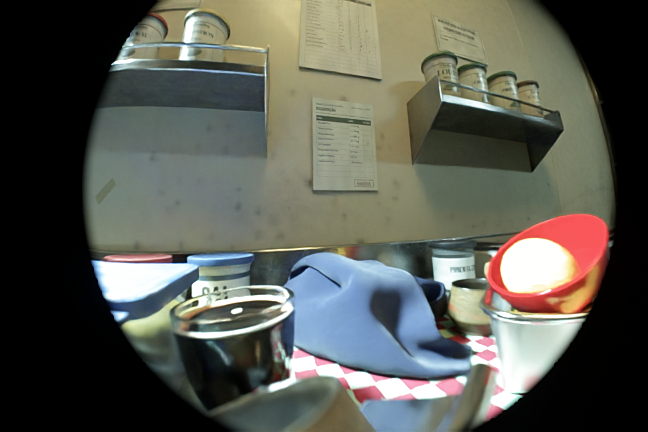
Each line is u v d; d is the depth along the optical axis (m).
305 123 0.508
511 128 0.602
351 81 0.561
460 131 0.623
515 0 0.925
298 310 0.255
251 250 0.417
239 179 0.448
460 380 0.173
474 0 0.796
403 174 0.559
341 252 0.463
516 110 0.575
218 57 0.397
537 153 0.688
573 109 0.892
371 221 0.515
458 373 0.178
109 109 0.388
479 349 0.219
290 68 0.519
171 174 0.411
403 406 0.115
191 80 0.355
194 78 0.351
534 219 0.678
